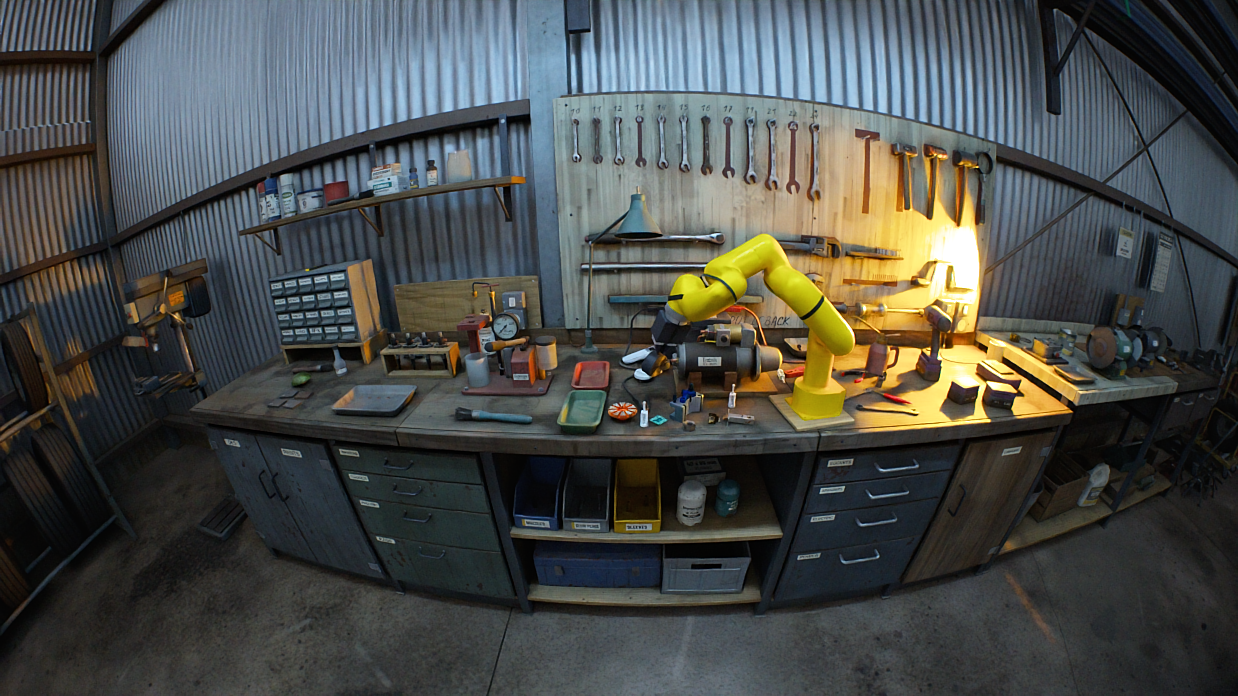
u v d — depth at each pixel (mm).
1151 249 1220
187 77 1351
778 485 1389
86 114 1236
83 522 1134
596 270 1591
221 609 1250
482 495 1222
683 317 1026
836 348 933
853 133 1283
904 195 1300
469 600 1551
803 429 1050
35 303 1134
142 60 1252
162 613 1099
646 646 1356
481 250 1734
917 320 1541
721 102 1302
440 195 1648
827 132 1297
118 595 1063
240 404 1285
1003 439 1018
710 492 1466
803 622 1361
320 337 1592
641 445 1077
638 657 1313
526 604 1479
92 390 1686
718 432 1080
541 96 1366
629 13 1301
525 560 1551
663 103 1324
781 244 1467
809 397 1077
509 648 1351
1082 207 1281
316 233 1742
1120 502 1197
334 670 1143
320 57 1373
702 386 1289
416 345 1474
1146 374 922
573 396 1258
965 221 1341
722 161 1390
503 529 1309
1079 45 898
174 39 1237
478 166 1579
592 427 1089
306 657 1163
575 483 1531
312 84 1434
